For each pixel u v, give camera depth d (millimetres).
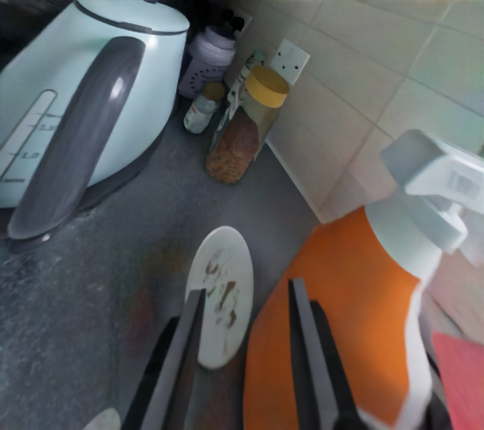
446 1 238
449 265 171
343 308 96
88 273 129
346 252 108
